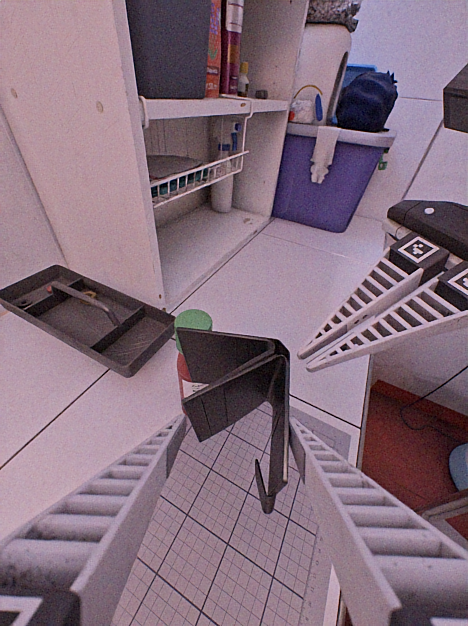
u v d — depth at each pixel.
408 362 1.285
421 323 0.168
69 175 0.385
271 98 0.684
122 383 0.387
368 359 0.458
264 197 0.846
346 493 0.089
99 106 0.294
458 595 0.062
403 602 0.062
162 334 0.348
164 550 0.251
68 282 0.457
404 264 0.196
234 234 0.760
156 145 0.639
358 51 0.762
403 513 0.080
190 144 0.750
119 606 0.223
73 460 0.306
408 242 0.195
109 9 0.234
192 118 0.718
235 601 0.230
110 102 0.286
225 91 0.540
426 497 1.117
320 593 0.238
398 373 1.351
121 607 0.223
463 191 0.830
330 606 0.234
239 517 0.275
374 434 1.308
